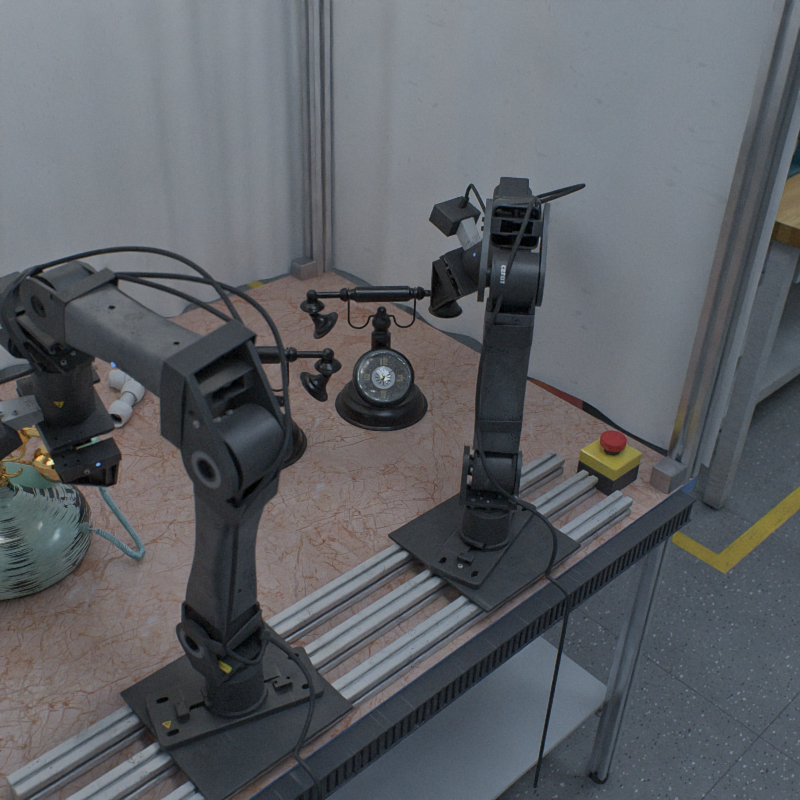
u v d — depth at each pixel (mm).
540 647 1960
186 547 1363
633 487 1506
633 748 2040
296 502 1451
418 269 1899
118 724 1087
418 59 1685
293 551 1363
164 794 1045
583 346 1653
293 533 1394
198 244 1879
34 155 1583
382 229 1921
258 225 1970
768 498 2741
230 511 875
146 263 1831
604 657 2242
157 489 1465
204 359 826
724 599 2408
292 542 1378
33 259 1655
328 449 1561
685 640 2293
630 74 1391
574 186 1359
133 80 1639
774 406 3130
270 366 1761
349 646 1196
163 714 1074
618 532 1421
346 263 2071
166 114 1717
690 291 1439
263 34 1769
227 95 1790
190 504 1439
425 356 1808
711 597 2412
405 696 1166
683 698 2152
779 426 3038
